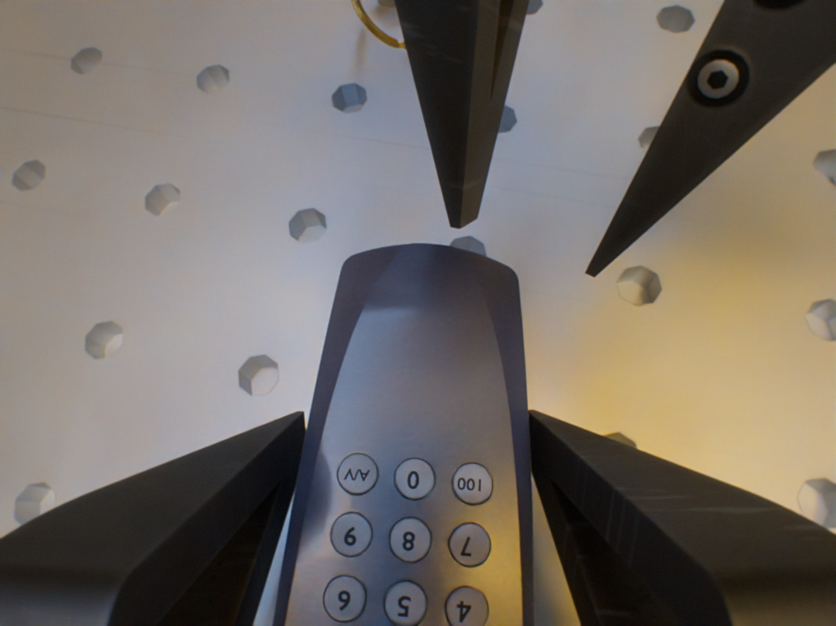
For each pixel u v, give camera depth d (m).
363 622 0.117
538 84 0.222
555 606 0.165
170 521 0.084
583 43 0.226
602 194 0.204
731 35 0.067
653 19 0.227
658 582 0.081
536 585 0.167
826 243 0.192
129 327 0.204
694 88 0.071
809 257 0.191
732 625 0.065
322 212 0.212
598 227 0.201
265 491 0.117
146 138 0.230
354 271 0.143
